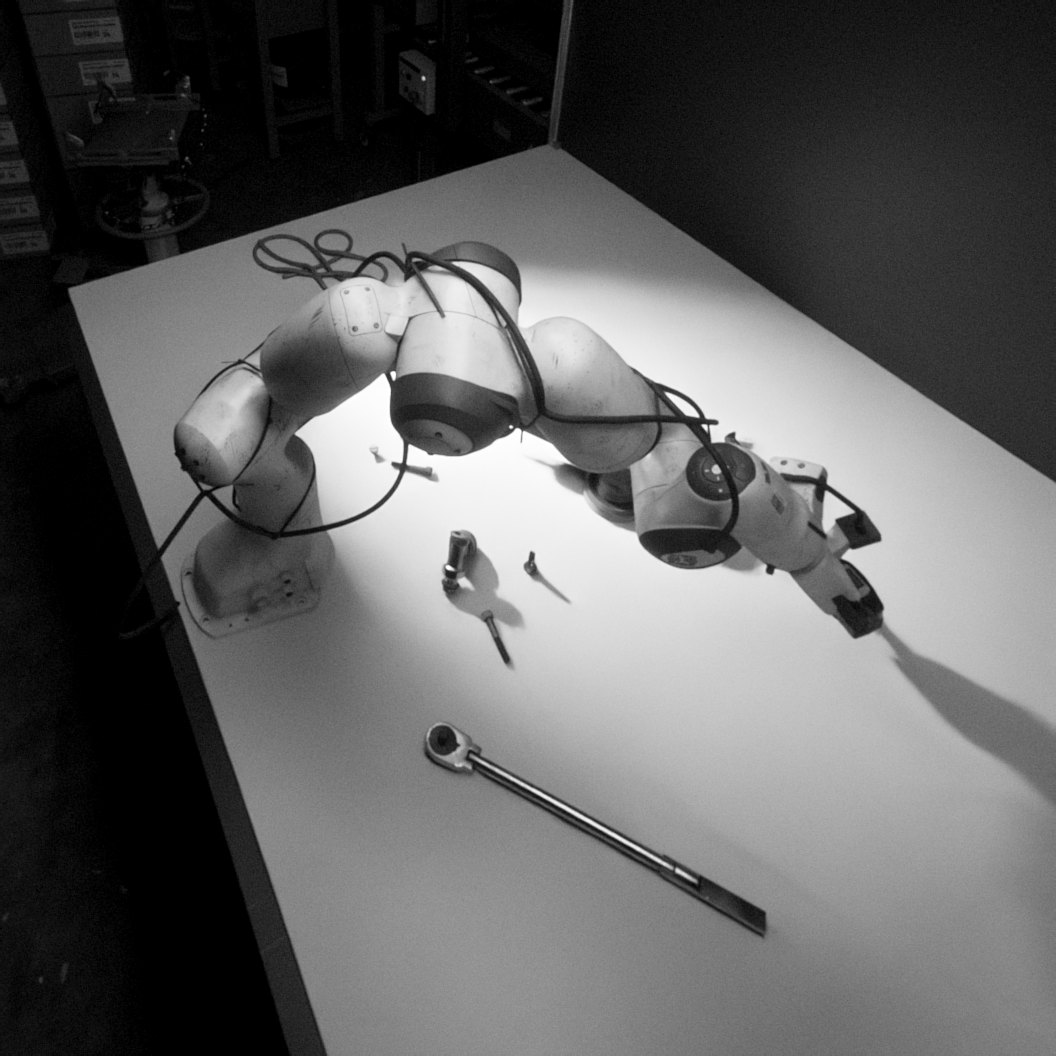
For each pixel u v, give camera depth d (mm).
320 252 1829
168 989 1380
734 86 1638
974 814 938
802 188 1563
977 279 1320
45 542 2071
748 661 1075
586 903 870
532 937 848
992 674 1063
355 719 1019
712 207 1782
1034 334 1269
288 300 1693
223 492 1301
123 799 1602
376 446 1356
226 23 4750
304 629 1115
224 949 1419
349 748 992
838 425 1403
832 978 826
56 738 1693
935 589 1157
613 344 1575
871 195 1441
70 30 2724
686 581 1168
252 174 3556
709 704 1031
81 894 1484
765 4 1522
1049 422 1288
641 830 922
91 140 2253
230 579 1095
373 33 3408
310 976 825
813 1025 799
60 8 2679
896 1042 791
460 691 1046
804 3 1452
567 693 1043
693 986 819
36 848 1541
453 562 1143
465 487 1305
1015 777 969
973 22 1220
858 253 1496
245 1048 1324
